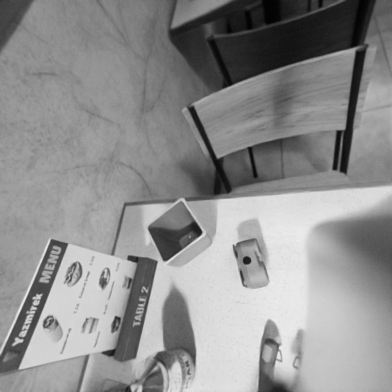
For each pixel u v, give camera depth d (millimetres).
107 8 598
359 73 453
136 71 692
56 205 433
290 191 420
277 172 1263
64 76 467
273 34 571
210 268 421
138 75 700
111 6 612
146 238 509
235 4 771
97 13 564
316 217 383
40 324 284
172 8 949
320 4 1218
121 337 396
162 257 372
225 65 721
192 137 1049
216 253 429
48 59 439
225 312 380
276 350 309
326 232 51
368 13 517
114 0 625
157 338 408
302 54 612
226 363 350
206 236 363
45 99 428
